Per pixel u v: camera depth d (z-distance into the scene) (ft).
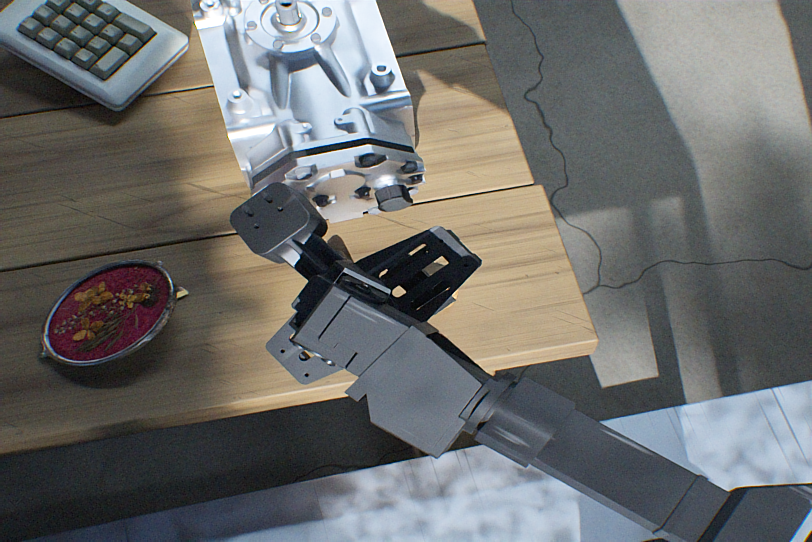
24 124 3.939
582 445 2.311
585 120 6.963
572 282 3.637
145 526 3.756
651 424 3.865
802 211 6.659
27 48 3.886
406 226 3.738
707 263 6.529
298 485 3.801
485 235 3.717
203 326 3.600
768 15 7.262
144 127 3.924
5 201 3.810
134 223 3.763
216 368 3.538
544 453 2.301
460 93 3.956
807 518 3.722
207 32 3.573
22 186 3.833
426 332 2.350
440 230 2.719
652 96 7.026
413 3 4.129
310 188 3.445
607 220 6.663
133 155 3.877
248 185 3.731
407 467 3.819
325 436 6.136
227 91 3.494
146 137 3.907
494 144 3.864
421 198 3.781
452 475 3.804
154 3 4.153
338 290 2.366
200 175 3.837
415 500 3.771
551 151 6.874
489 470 3.808
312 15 3.495
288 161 3.362
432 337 2.444
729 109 6.971
